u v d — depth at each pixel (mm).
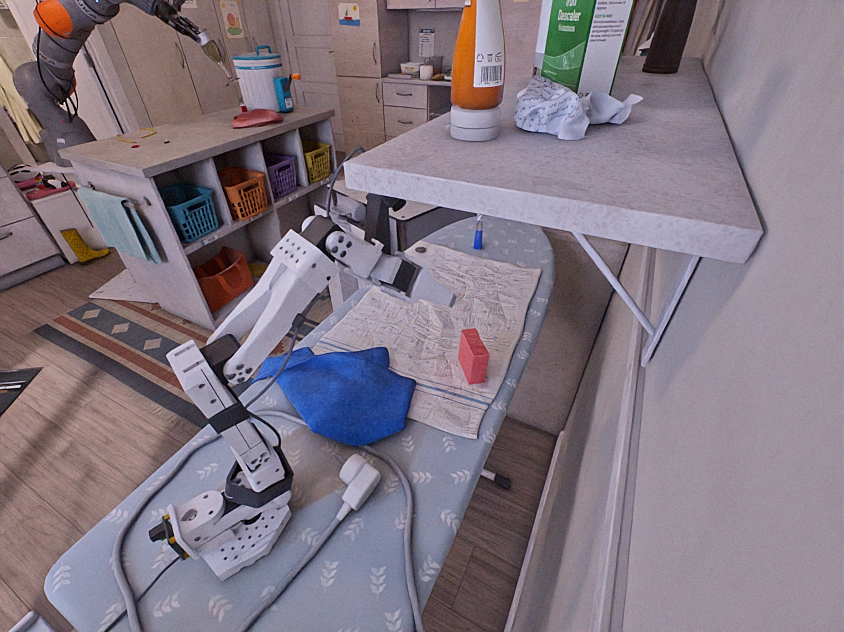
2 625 1125
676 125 329
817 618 88
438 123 348
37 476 1486
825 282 125
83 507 1390
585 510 447
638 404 326
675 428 225
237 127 1991
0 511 1383
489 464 1496
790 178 175
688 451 195
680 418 222
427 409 583
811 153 162
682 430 213
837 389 105
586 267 1137
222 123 2092
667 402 257
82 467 1512
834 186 137
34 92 1794
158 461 1527
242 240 2395
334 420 538
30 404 1760
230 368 315
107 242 1852
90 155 1660
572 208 210
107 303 2356
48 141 1993
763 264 175
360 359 635
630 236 204
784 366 133
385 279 381
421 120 3533
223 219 1961
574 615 335
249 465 378
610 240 1078
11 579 1216
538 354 1401
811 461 106
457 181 233
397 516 464
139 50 3253
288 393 594
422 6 3152
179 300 2049
